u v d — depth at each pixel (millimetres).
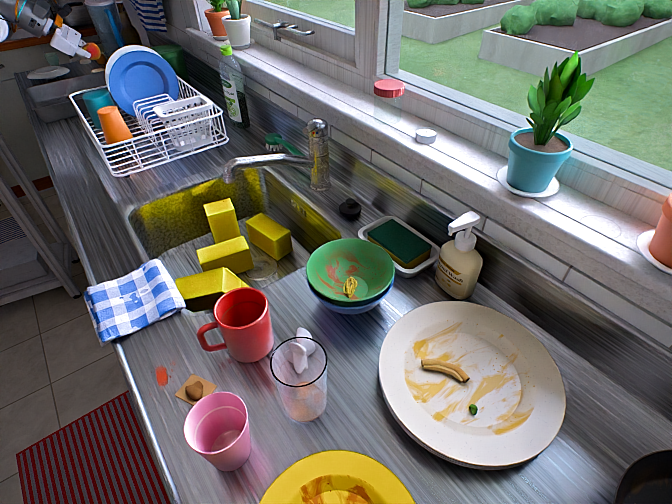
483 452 486
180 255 1055
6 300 1757
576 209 570
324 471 485
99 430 1435
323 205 927
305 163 901
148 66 1187
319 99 891
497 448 490
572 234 530
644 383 548
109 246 832
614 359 571
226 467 485
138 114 1182
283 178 1017
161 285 725
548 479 489
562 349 627
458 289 687
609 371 586
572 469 497
